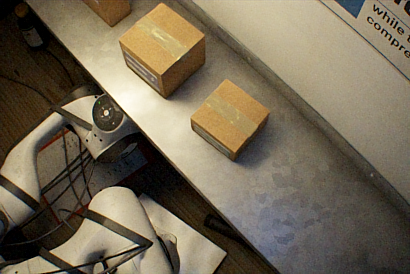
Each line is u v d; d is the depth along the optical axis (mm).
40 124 898
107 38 824
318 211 715
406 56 459
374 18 460
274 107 776
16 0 2529
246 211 716
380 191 724
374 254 689
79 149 1269
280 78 750
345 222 708
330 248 694
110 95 786
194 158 746
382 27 460
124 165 1253
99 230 795
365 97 590
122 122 831
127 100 781
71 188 1231
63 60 1373
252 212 716
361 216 711
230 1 701
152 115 772
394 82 515
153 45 714
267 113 718
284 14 609
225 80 738
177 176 1248
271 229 706
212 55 810
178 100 781
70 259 770
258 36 713
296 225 708
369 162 702
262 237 702
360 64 549
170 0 852
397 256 686
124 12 824
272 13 631
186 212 1214
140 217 828
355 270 681
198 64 784
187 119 769
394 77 509
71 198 1221
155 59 706
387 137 610
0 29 1422
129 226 805
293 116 770
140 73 769
